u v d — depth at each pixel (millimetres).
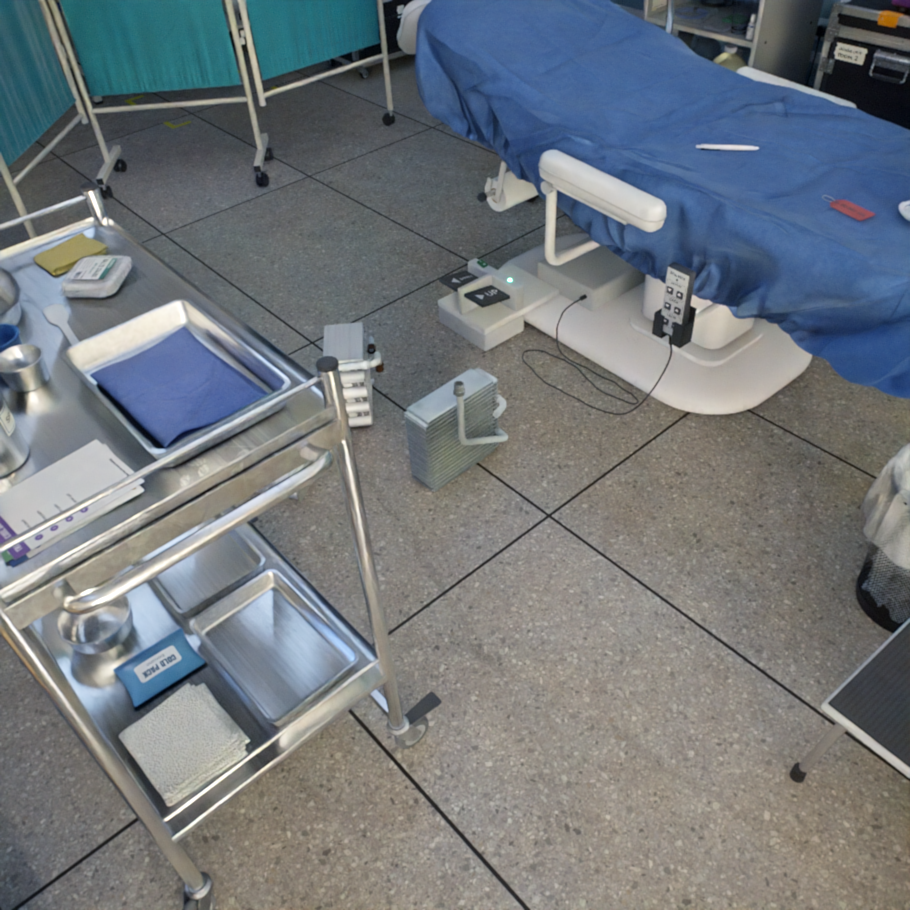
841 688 1393
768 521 1950
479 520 1996
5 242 3131
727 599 1795
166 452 898
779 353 2311
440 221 3085
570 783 1518
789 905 1353
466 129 2308
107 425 989
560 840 1446
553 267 2556
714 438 2164
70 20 3023
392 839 1461
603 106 2104
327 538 1978
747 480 2049
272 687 1383
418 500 2054
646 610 1785
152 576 819
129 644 1461
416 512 2025
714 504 1997
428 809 1496
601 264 2555
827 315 1710
